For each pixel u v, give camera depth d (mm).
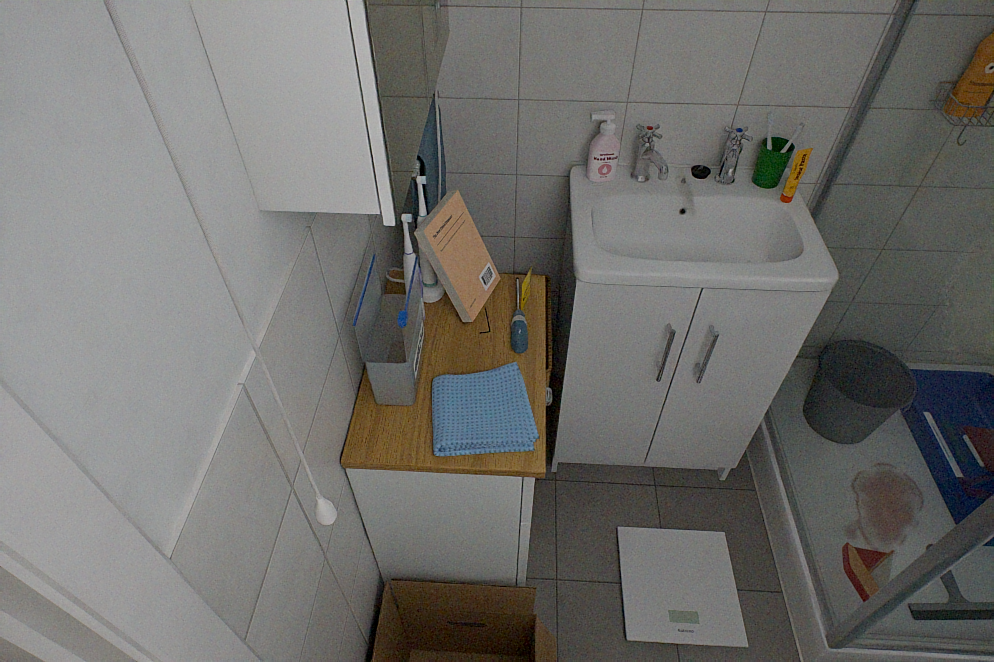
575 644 1552
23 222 335
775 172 1419
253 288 628
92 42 383
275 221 677
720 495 1832
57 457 348
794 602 1579
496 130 1485
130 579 420
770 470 1748
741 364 1450
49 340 357
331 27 496
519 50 1344
